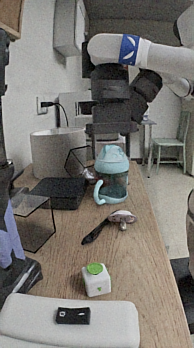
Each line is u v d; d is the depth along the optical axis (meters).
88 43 0.385
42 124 1.045
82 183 0.562
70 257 0.346
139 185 0.640
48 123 1.148
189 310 0.804
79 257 0.347
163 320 0.225
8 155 0.684
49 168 0.676
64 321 0.144
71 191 0.514
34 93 0.890
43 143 0.646
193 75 0.377
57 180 0.585
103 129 0.467
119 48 0.370
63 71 1.402
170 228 1.750
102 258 0.345
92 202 0.539
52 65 1.118
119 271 0.316
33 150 0.679
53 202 0.493
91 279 0.258
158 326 0.217
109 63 0.412
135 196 0.569
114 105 0.447
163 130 3.281
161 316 0.232
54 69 1.170
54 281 0.291
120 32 2.667
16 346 0.119
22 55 0.691
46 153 0.657
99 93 0.431
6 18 0.463
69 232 0.416
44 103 0.955
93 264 0.274
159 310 0.241
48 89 1.097
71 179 0.591
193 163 2.792
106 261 0.338
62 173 0.688
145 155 3.438
